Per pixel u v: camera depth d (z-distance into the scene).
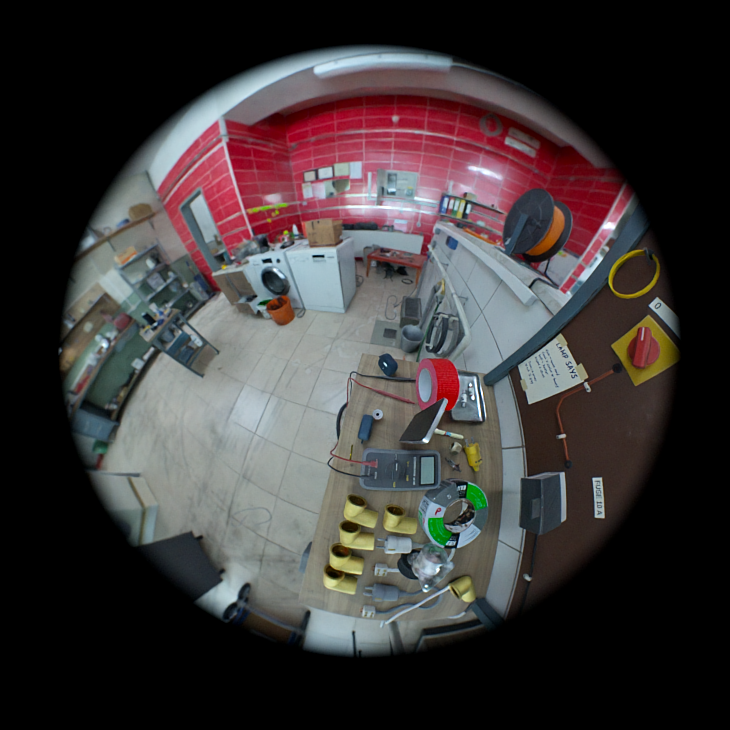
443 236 0.992
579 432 0.085
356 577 0.100
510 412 0.276
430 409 0.229
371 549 0.133
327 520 0.182
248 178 0.905
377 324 1.722
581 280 1.425
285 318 1.643
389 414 0.331
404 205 1.916
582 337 0.108
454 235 0.712
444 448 0.277
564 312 0.139
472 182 1.246
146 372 1.067
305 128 0.781
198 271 2.008
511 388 0.295
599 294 0.070
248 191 1.033
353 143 1.074
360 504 0.203
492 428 0.294
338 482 0.236
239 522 0.465
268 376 1.272
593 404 0.075
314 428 1.022
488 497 0.191
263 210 1.409
